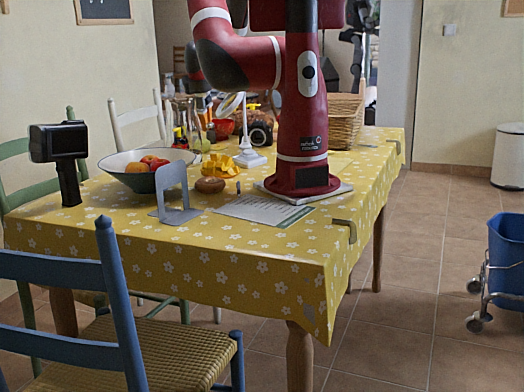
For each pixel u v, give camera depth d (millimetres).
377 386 1666
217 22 1229
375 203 1429
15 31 2056
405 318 2040
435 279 2337
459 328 1962
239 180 1426
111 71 2640
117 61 2678
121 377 1092
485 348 1838
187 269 1033
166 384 1059
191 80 1741
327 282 929
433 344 1871
